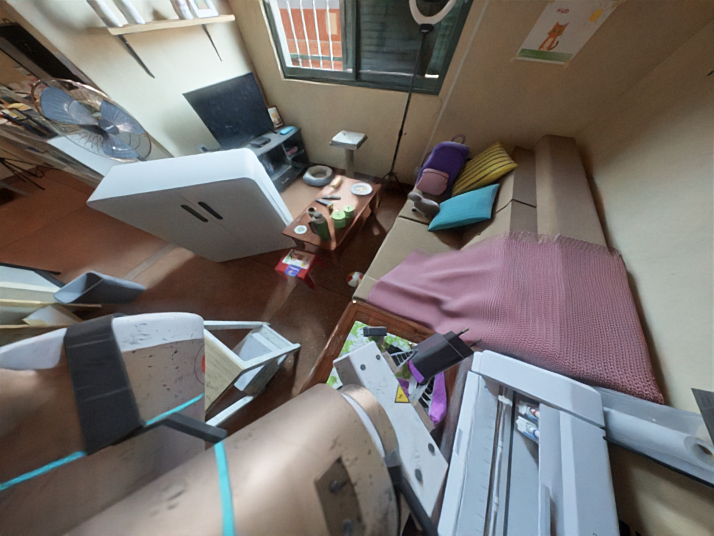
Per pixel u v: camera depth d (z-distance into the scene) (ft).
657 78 2.707
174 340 0.459
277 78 5.141
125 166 3.082
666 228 1.825
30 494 0.259
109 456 0.307
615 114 3.124
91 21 2.837
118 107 3.455
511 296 1.859
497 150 3.532
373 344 0.612
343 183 5.062
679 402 1.316
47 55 6.213
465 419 1.429
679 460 0.987
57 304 3.806
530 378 1.337
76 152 3.510
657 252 1.802
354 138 5.212
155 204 2.911
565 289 1.748
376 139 5.635
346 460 0.289
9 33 5.593
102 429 0.313
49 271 4.852
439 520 1.222
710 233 1.550
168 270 5.051
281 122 6.141
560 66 3.158
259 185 3.114
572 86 3.300
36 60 6.097
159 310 4.420
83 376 0.336
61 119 2.723
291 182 7.272
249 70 5.048
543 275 1.910
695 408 1.251
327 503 0.245
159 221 3.248
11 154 7.013
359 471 0.285
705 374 1.275
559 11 2.724
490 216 2.930
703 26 2.445
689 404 1.278
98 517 0.222
